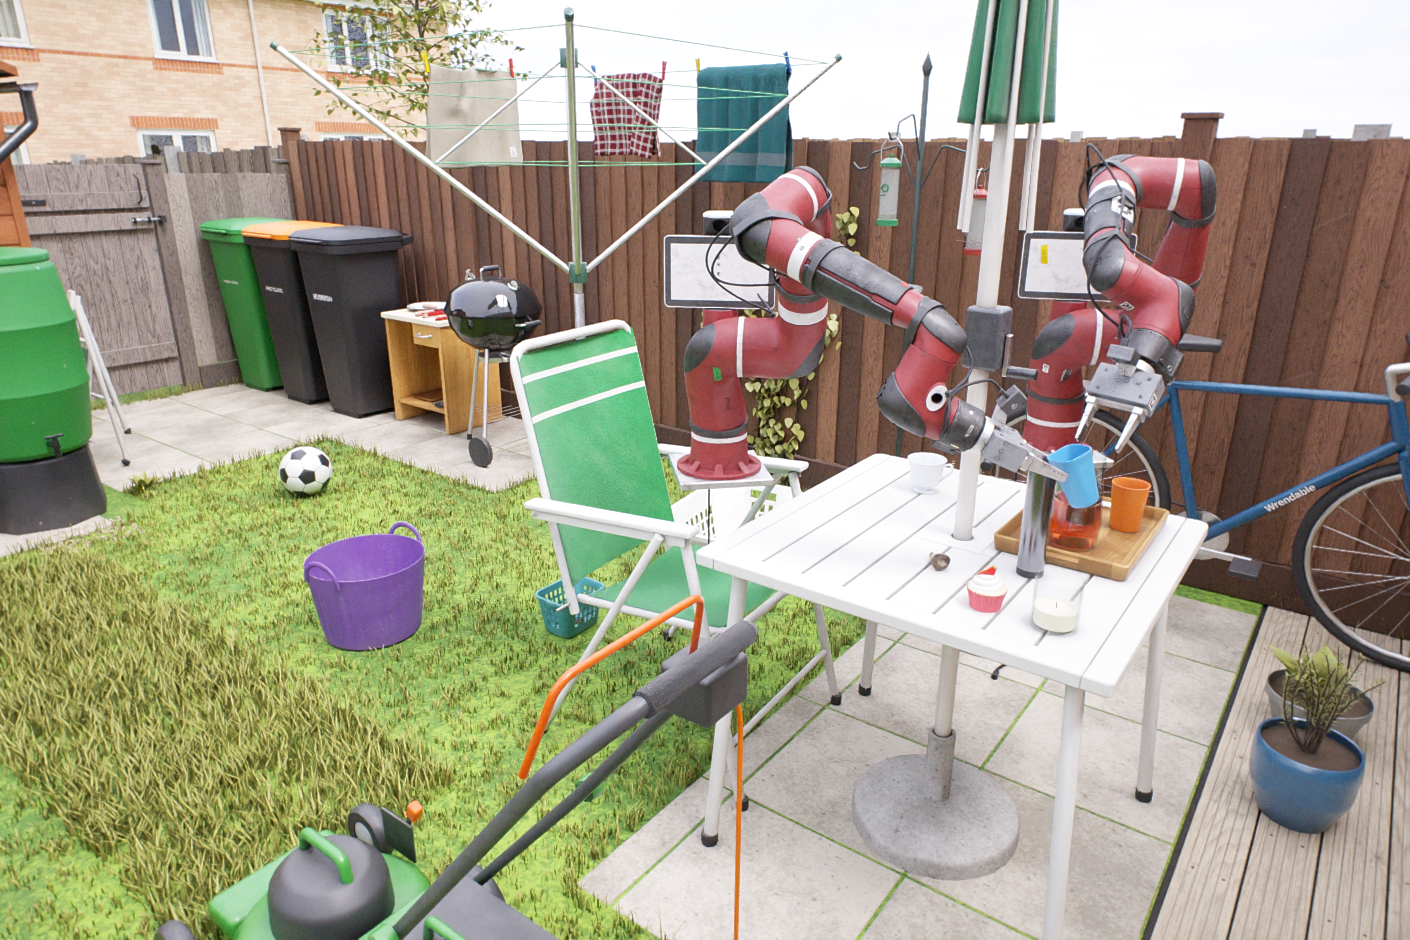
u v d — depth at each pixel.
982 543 1.876
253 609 3.104
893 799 2.114
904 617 1.576
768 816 2.149
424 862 2.010
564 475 2.358
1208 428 3.147
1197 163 1.876
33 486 3.663
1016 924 1.854
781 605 3.151
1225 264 2.983
